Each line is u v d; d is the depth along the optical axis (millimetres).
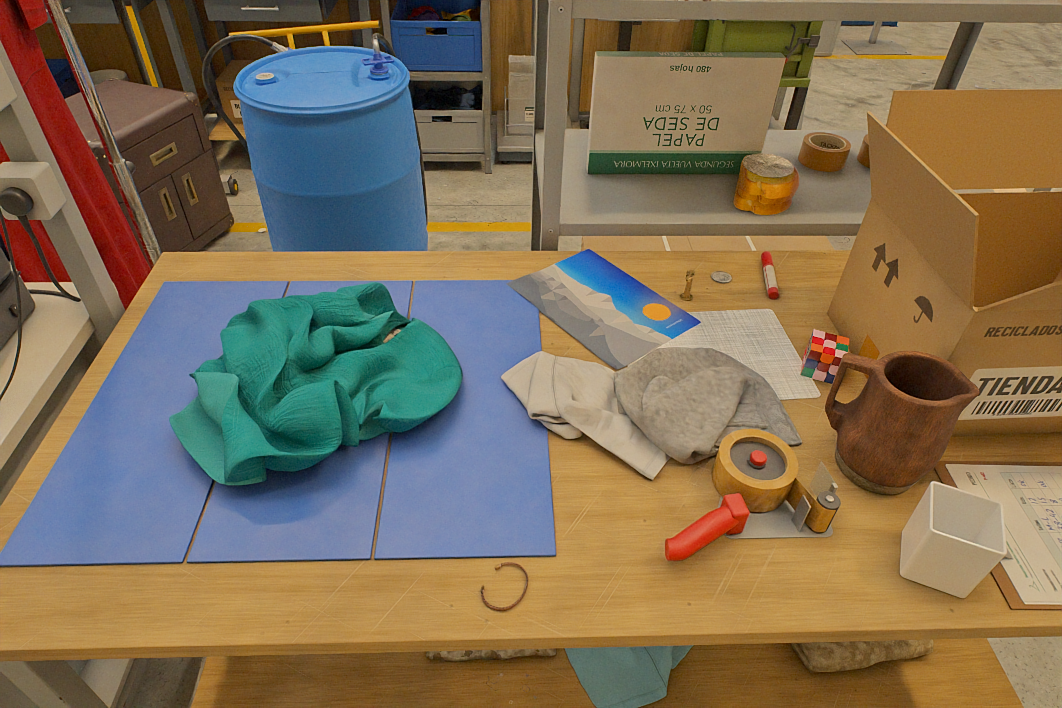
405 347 1117
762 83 1426
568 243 3068
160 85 3131
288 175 2019
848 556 890
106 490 939
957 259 874
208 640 793
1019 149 1089
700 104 1451
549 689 1405
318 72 2062
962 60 1632
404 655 1451
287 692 1391
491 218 3213
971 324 895
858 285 1153
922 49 5077
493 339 1186
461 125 3380
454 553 877
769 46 3369
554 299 1279
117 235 1740
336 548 879
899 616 830
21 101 985
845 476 986
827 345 1111
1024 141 1084
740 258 1393
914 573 854
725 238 1984
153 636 796
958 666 1455
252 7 2950
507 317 1231
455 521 913
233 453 908
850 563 883
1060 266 1223
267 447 898
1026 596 848
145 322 1203
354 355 1051
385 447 1004
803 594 850
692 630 813
